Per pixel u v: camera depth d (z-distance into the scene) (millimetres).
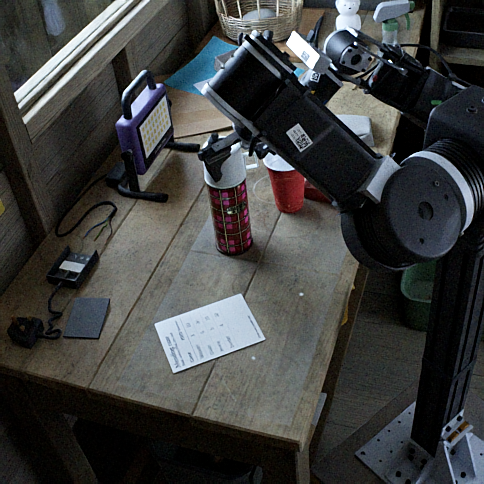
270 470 994
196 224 1230
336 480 1225
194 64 1683
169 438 1057
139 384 973
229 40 1750
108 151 1523
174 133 1462
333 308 1041
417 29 1729
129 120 1219
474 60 1702
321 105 657
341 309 1039
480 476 1178
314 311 1041
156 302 1094
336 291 1067
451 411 1072
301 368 962
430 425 1109
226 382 959
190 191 1306
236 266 1136
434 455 1146
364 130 1344
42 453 1280
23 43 2354
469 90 770
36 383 1095
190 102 1555
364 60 1003
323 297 1061
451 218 683
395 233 653
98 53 1336
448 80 1009
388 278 2241
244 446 990
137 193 1300
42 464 1421
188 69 1669
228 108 656
